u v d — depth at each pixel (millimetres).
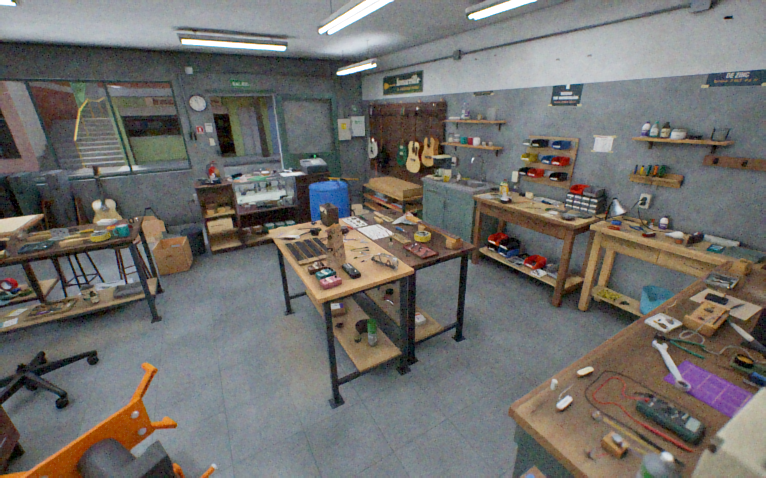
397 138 5678
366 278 1956
